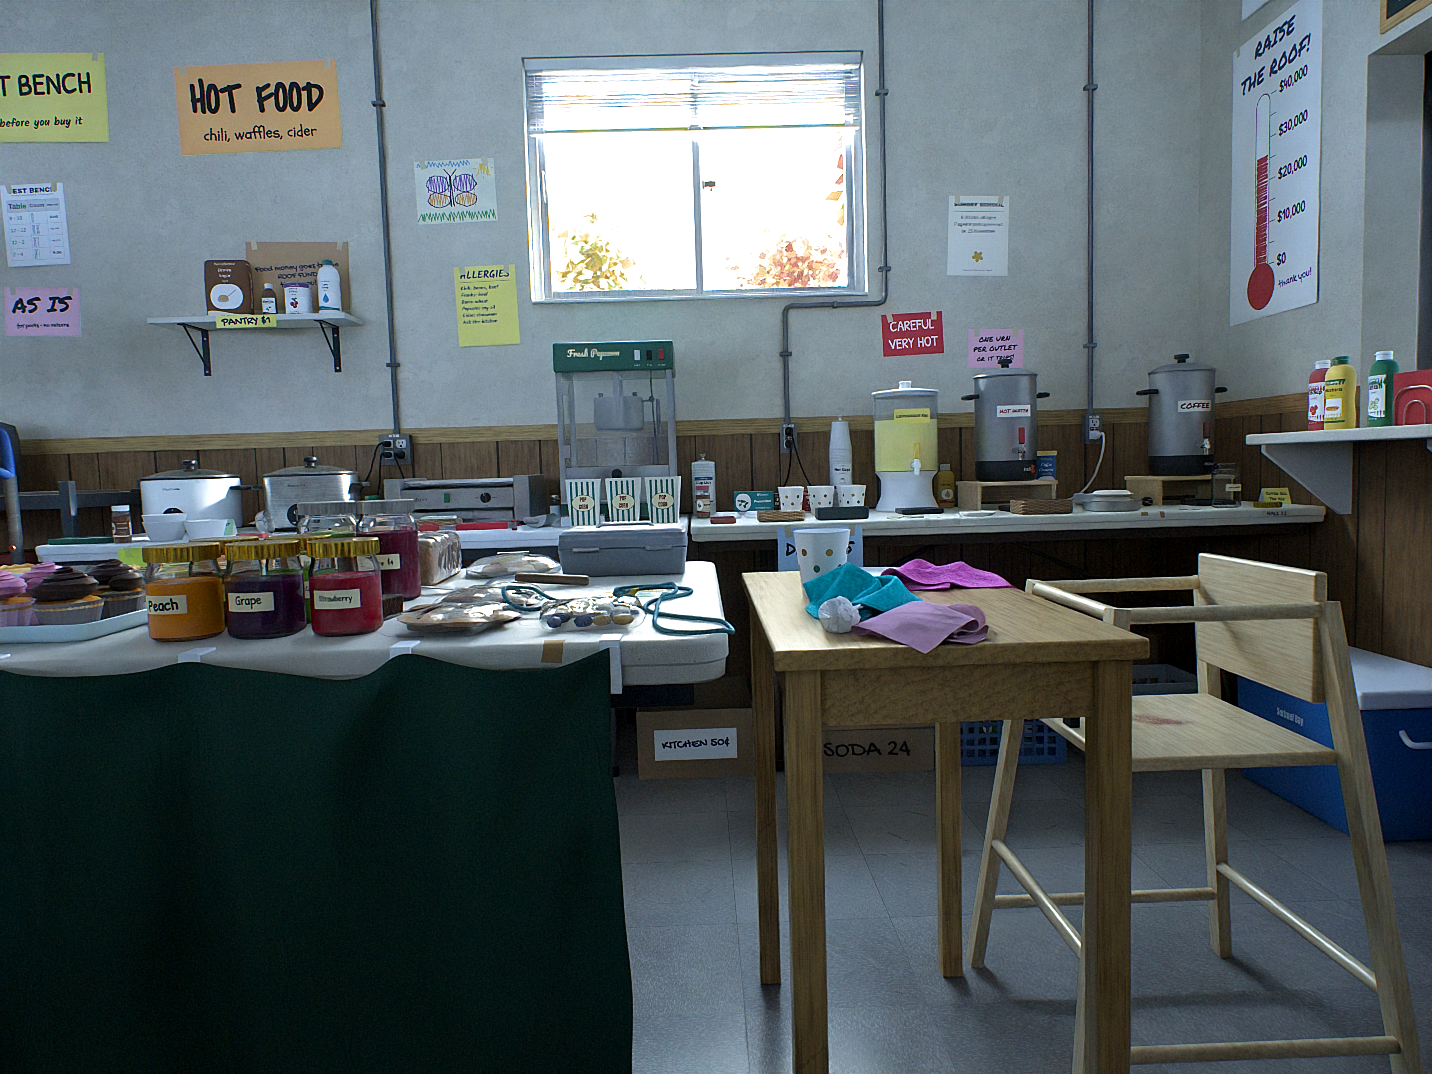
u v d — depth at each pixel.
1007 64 3.329
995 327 3.399
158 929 0.907
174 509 2.957
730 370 3.391
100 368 3.344
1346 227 2.624
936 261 3.376
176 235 3.314
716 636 0.925
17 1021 0.926
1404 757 2.140
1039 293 3.393
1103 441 3.303
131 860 0.889
